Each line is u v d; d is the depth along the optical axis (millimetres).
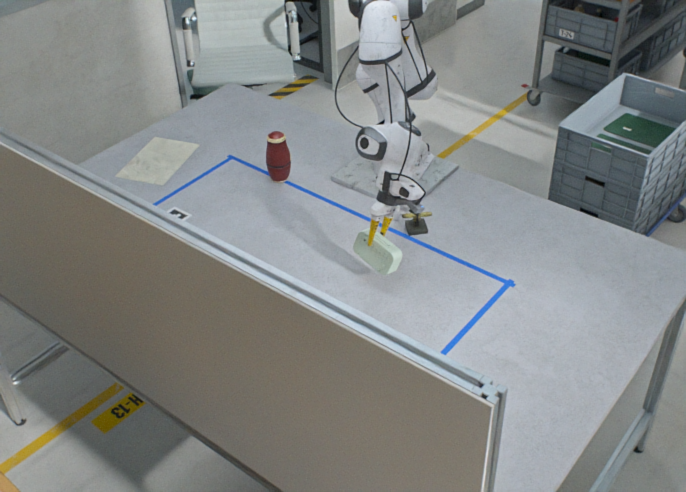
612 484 2708
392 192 2135
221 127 2980
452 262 2330
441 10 5463
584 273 2275
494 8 5909
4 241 2051
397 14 2110
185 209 2577
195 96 4251
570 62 4586
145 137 2939
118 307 1805
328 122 2985
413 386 1243
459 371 1204
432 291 2234
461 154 4358
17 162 1757
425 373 1207
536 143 4423
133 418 2992
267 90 5005
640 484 2705
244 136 2924
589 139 3269
